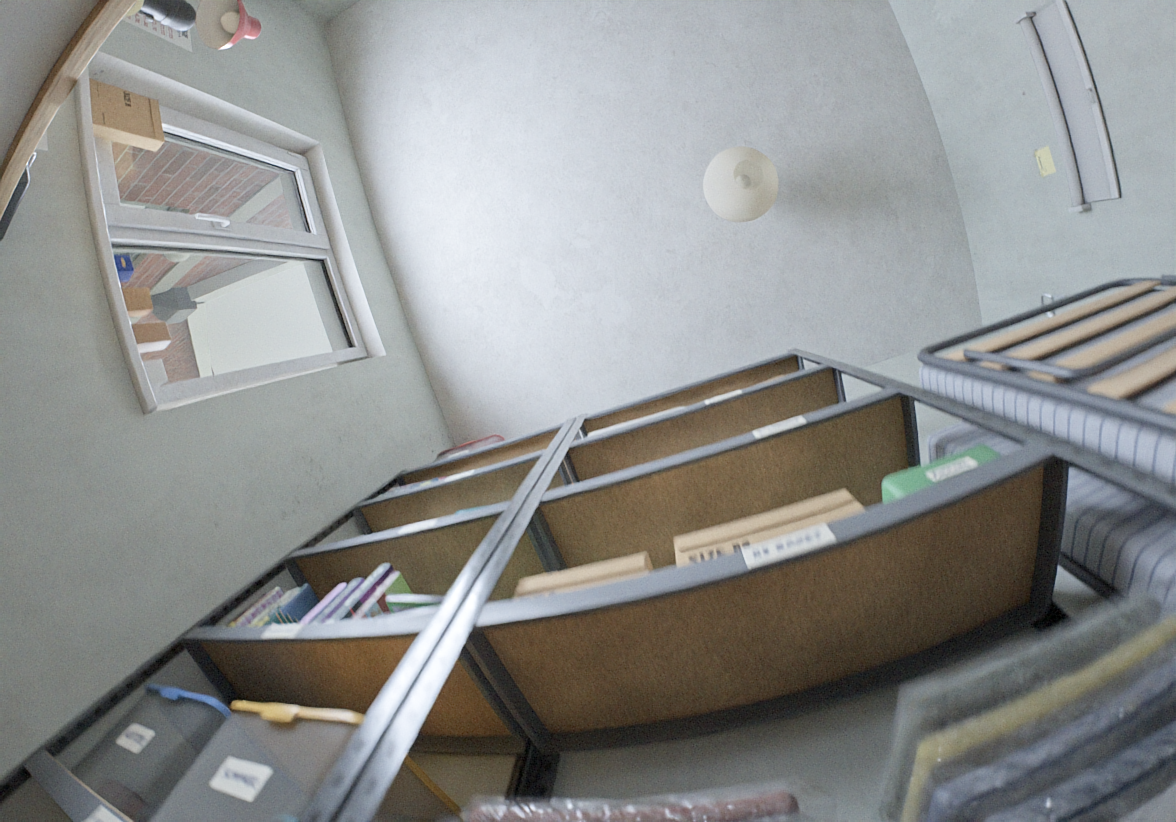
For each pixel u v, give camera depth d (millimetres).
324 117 1517
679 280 1765
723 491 767
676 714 492
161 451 674
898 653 442
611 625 458
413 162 1722
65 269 498
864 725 403
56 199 470
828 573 419
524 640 477
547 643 475
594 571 520
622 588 430
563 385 1921
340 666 539
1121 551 297
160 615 560
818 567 418
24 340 410
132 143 667
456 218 1775
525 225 1761
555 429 1370
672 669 470
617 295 1803
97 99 535
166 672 524
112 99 576
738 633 448
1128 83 593
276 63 1214
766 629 444
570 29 1520
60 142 464
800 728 438
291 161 1361
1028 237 1216
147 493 618
